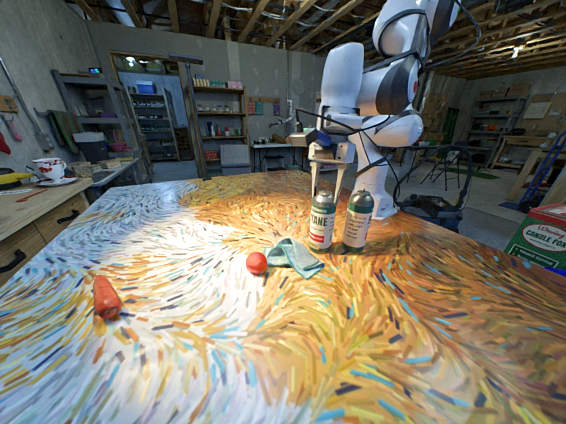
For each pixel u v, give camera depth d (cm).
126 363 30.6
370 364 30.6
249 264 47.3
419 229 70.2
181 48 293.5
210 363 30.7
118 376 29.0
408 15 44.5
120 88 206.1
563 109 421.1
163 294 43.0
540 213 110.6
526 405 26.0
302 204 91.6
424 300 41.9
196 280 47.0
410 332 35.4
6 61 124.4
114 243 61.2
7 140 115.9
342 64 39.1
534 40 300.1
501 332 35.3
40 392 27.1
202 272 49.5
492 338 34.3
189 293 43.4
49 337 34.1
